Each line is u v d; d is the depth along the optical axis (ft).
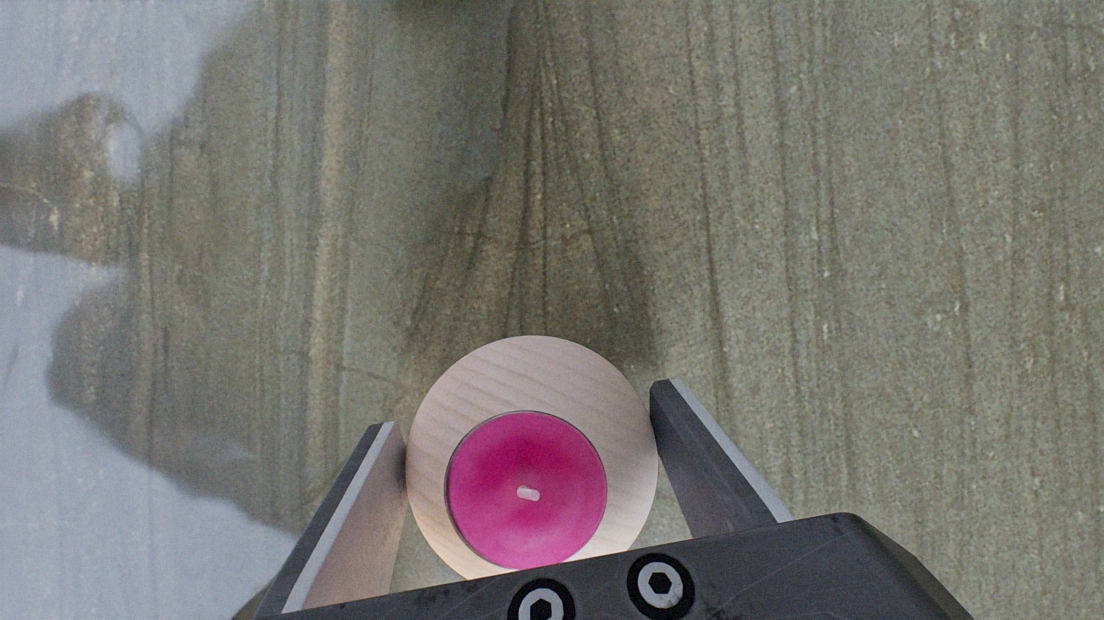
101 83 0.466
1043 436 0.461
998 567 0.465
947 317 0.460
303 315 0.469
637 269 0.463
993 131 0.455
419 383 0.469
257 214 0.467
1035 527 0.463
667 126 0.459
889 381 0.462
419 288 0.467
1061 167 0.455
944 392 0.461
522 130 0.462
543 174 0.462
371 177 0.465
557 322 0.465
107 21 0.465
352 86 0.463
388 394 0.469
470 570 0.338
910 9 0.454
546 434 0.327
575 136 0.461
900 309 0.460
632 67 0.459
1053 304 0.458
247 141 0.466
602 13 0.458
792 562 0.172
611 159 0.461
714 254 0.462
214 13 0.463
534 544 0.329
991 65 0.454
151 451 0.474
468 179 0.463
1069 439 0.461
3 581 0.479
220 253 0.469
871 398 0.463
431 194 0.464
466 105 0.462
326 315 0.468
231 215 0.468
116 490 0.476
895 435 0.463
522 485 0.328
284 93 0.464
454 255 0.465
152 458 0.474
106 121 0.467
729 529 0.248
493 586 0.174
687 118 0.459
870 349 0.462
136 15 0.464
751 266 0.461
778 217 0.460
